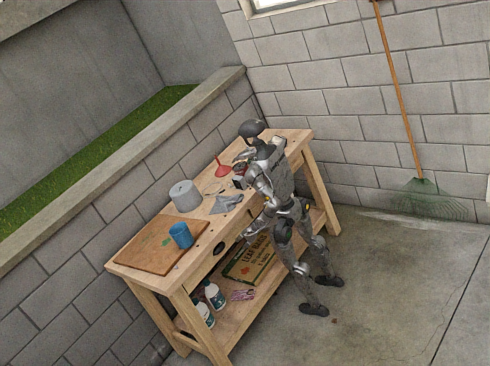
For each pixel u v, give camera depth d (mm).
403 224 3252
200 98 3157
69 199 2636
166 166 2987
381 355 2528
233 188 2772
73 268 2598
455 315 2548
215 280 3161
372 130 3043
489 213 2895
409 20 2446
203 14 3333
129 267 2570
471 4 2216
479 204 2899
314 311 2895
